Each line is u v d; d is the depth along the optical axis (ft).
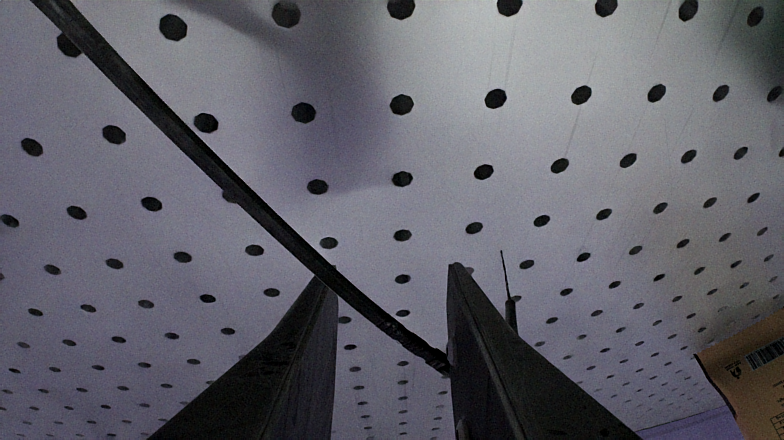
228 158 0.367
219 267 0.471
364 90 0.337
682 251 0.579
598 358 0.829
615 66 0.346
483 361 0.202
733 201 0.510
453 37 0.314
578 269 0.571
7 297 0.463
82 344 0.558
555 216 0.482
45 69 0.281
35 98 0.295
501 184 0.433
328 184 0.404
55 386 0.648
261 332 0.583
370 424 0.927
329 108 0.345
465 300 0.253
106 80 0.297
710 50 0.341
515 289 0.585
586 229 0.508
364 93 0.339
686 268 0.618
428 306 0.586
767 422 0.718
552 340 0.727
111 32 0.272
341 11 0.289
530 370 0.188
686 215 0.517
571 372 0.863
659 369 0.961
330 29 0.298
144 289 0.483
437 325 0.629
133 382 0.658
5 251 0.407
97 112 0.315
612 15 0.312
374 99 0.345
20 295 0.464
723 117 0.401
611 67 0.347
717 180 0.474
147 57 0.291
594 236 0.520
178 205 0.398
